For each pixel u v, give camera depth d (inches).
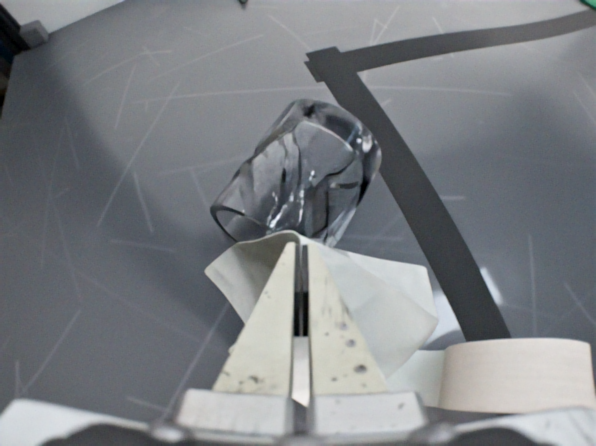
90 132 13.05
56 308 10.00
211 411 2.38
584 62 13.80
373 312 7.49
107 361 9.28
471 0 16.03
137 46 15.31
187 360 9.29
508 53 13.99
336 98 12.82
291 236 6.62
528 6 15.92
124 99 13.66
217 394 2.54
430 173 11.33
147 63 14.57
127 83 14.10
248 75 13.62
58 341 9.53
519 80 13.19
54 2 16.07
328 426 2.28
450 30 14.66
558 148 11.61
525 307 9.29
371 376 2.92
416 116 12.35
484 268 9.90
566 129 12.01
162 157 12.16
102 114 13.42
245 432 2.23
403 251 10.29
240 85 13.40
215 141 12.29
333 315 3.78
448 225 10.53
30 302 10.10
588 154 11.46
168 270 10.41
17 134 13.62
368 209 10.90
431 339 9.19
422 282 9.65
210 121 12.70
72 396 8.79
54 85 14.85
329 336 3.45
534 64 13.70
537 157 11.46
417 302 9.51
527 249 10.04
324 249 6.61
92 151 12.59
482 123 12.15
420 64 13.55
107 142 12.71
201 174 11.75
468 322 9.27
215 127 12.56
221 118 12.72
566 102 12.65
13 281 10.46
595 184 10.87
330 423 2.31
